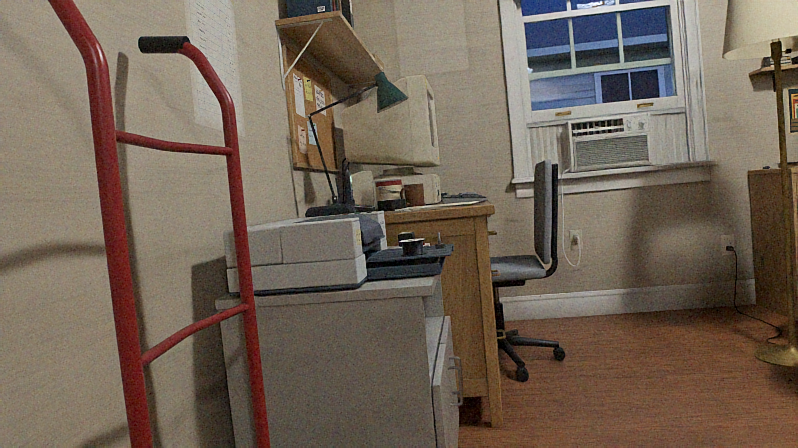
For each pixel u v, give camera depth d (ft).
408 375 3.638
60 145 2.625
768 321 8.473
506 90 9.966
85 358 2.669
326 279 3.688
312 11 6.066
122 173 3.099
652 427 5.388
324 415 3.740
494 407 5.742
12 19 2.379
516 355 7.228
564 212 9.982
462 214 5.594
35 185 2.447
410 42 10.140
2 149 2.278
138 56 3.347
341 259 3.670
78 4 2.827
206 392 3.825
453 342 5.791
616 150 9.547
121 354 2.047
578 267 10.018
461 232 5.670
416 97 7.433
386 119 7.589
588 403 6.135
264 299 3.724
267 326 3.749
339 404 3.719
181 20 3.920
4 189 2.273
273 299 3.715
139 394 2.069
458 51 10.033
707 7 9.391
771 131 9.393
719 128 9.510
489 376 5.725
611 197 9.849
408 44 10.148
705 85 9.490
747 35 6.370
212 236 4.131
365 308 3.645
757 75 9.358
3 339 2.201
